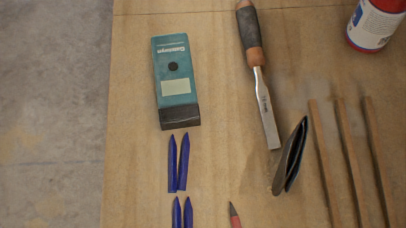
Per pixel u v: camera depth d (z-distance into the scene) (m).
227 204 0.576
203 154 0.607
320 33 0.687
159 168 0.600
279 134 0.617
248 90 0.648
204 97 0.645
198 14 0.710
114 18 0.711
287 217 0.567
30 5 1.779
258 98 0.633
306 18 0.700
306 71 0.659
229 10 0.712
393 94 0.638
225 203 0.577
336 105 0.627
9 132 1.542
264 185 0.586
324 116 0.626
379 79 0.649
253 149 0.608
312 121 0.615
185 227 0.558
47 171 1.477
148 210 0.576
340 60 0.665
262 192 0.582
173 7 0.717
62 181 1.461
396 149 0.602
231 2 0.718
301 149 0.504
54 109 1.576
